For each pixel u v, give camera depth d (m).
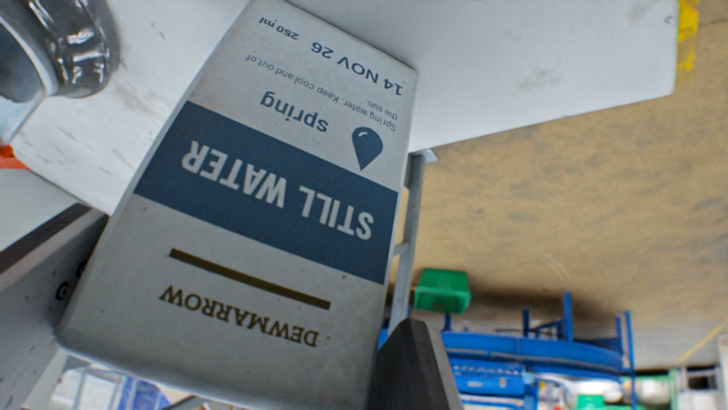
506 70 0.114
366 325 0.075
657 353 4.165
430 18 0.104
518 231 1.915
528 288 2.644
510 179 1.537
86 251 0.060
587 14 0.090
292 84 0.092
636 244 1.798
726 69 0.832
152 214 0.064
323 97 0.095
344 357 0.070
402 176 0.098
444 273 2.575
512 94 0.122
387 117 0.103
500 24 0.100
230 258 0.067
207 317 0.061
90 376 12.592
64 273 0.054
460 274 2.556
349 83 0.102
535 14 0.095
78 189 0.287
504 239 2.024
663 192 1.379
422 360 0.065
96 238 0.063
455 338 2.502
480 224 1.925
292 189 0.080
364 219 0.085
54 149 0.228
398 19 0.106
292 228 0.076
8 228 0.249
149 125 0.180
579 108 0.120
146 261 0.060
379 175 0.093
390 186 0.093
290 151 0.083
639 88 0.106
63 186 0.290
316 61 0.099
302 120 0.089
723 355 2.977
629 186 1.400
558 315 3.142
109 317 0.053
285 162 0.082
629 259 1.963
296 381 0.064
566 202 1.598
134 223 0.061
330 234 0.080
